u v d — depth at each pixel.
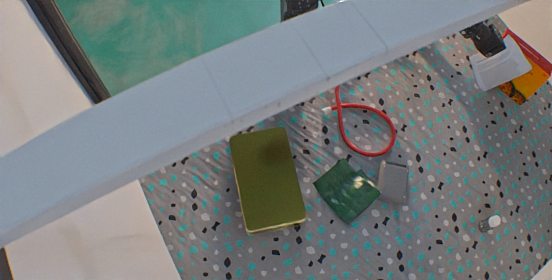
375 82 1.265
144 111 0.163
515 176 1.146
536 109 1.250
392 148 1.176
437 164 1.158
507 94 1.264
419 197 1.117
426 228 1.080
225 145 1.168
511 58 1.107
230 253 1.046
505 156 1.173
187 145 0.163
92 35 2.453
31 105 0.447
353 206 1.082
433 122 1.214
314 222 1.085
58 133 0.159
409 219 1.090
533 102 1.262
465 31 0.963
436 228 1.080
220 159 1.151
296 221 1.018
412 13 0.189
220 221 1.080
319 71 0.173
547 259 1.032
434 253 1.051
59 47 0.715
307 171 1.142
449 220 1.089
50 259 0.322
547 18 1.178
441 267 1.034
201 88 0.168
